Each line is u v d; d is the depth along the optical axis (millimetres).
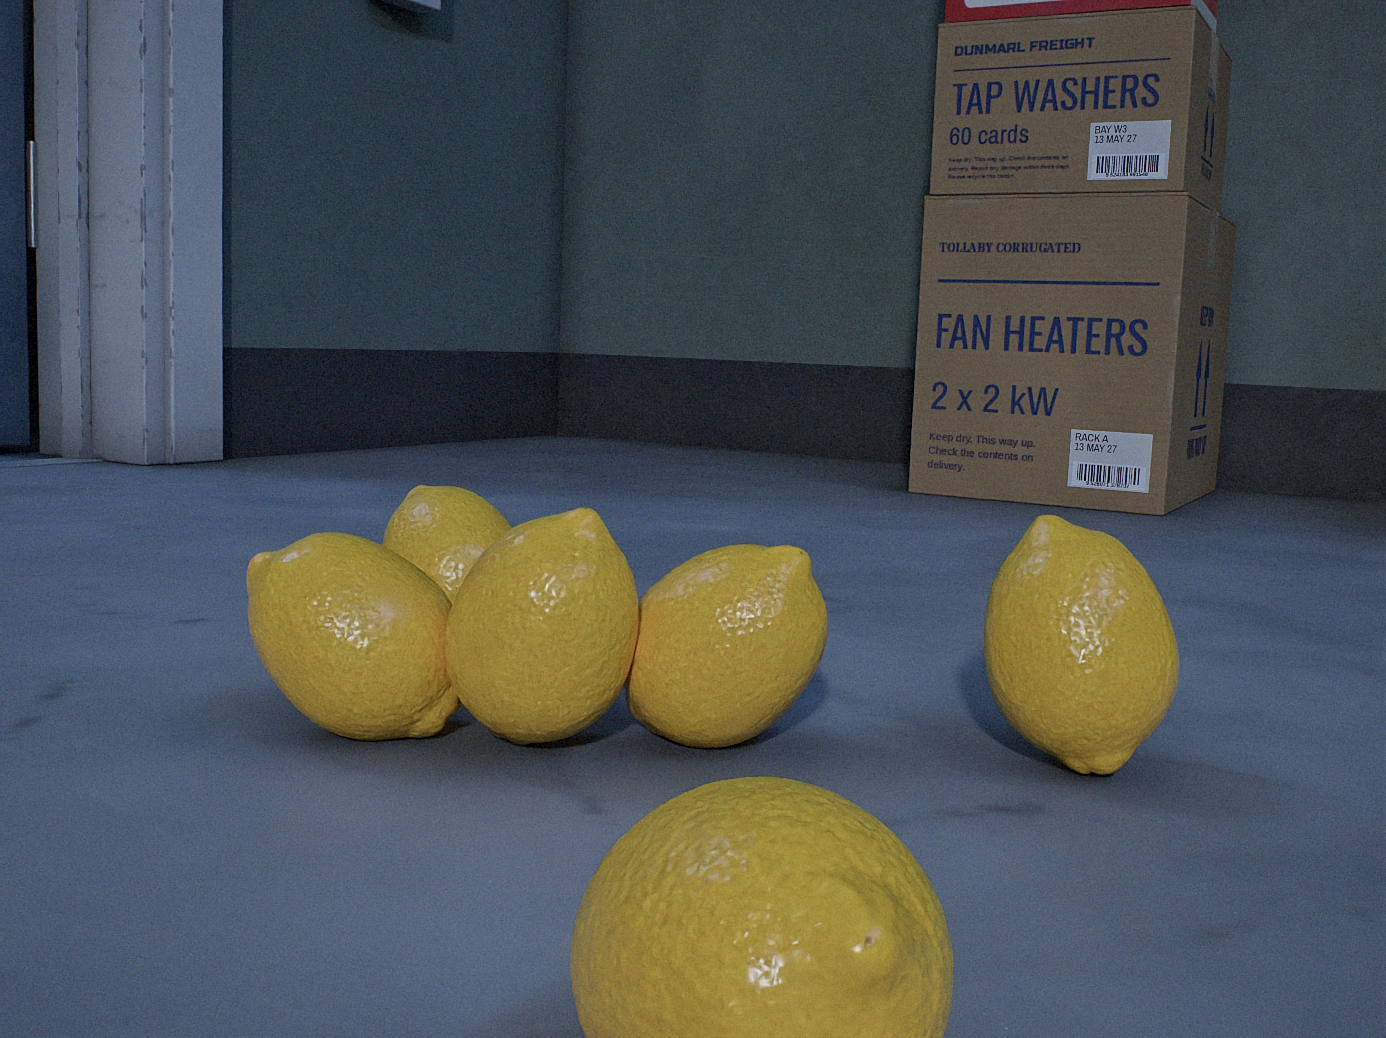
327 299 1428
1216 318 1287
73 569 714
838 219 1596
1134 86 1116
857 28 1562
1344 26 1314
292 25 1347
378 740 436
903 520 1049
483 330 1663
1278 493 1382
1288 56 1342
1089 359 1158
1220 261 1277
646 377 1746
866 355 1595
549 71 1728
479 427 1675
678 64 1680
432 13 1525
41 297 1293
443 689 430
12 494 1008
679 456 1552
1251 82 1361
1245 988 284
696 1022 187
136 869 325
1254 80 1360
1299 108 1342
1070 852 360
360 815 369
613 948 202
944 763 435
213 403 1291
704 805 213
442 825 364
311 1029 254
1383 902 332
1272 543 995
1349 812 399
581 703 410
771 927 187
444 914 308
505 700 406
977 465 1217
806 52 1595
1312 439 1366
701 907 192
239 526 890
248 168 1317
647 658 424
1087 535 422
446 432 1620
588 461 1448
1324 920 320
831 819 203
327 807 374
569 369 1803
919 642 614
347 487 1131
